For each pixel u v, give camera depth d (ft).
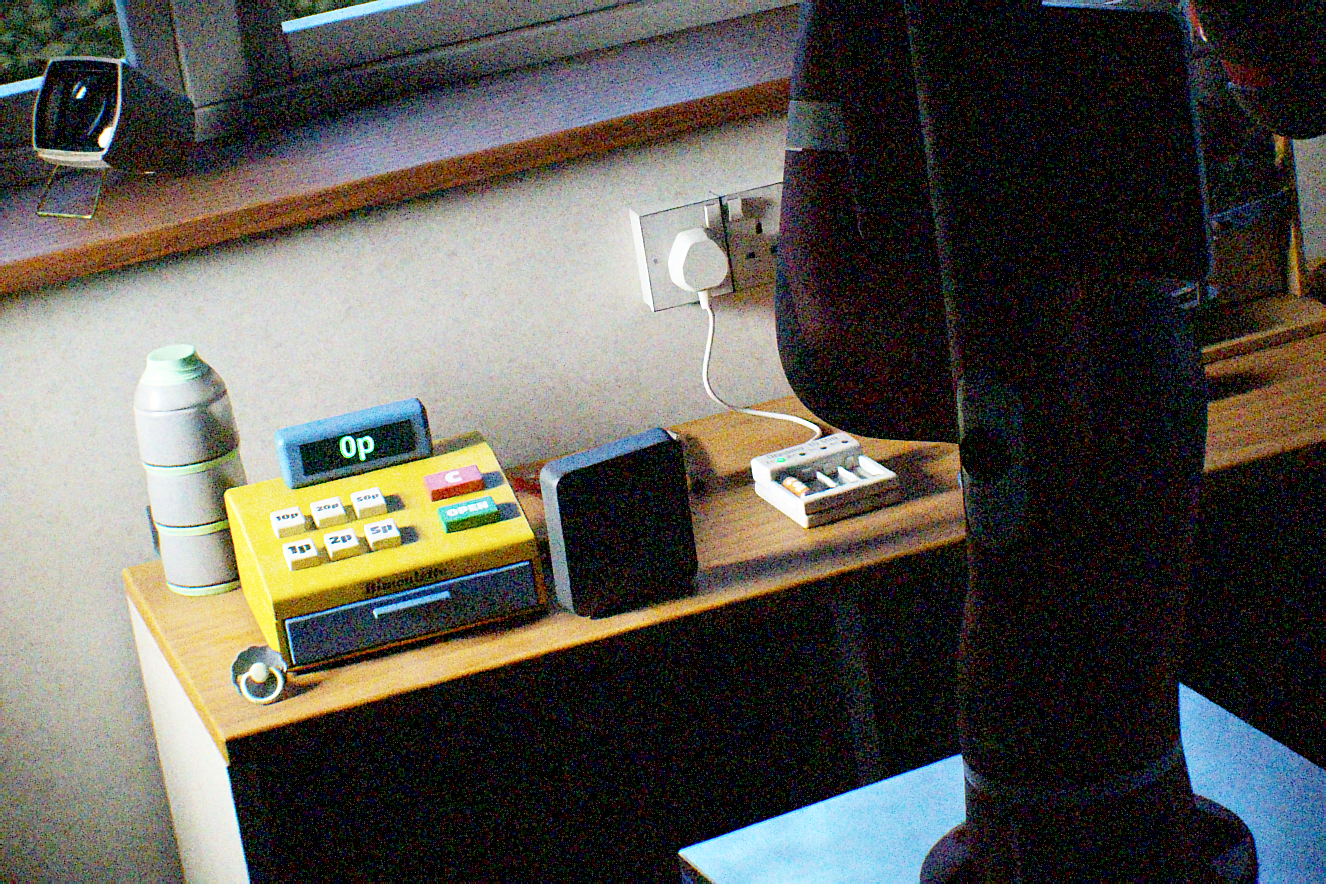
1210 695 11.333
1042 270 7.573
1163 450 7.725
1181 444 7.747
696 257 10.843
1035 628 7.725
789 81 10.919
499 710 11.090
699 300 10.974
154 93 10.740
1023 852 7.789
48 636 10.718
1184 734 8.629
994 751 7.826
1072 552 7.696
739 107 10.890
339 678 9.713
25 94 11.110
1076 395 7.659
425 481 10.028
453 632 9.881
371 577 9.751
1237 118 9.592
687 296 10.952
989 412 7.649
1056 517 7.674
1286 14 8.608
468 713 11.062
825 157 8.215
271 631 9.794
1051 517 7.673
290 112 11.298
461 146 10.747
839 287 8.142
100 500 10.672
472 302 10.870
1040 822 7.814
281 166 10.832
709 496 10.503
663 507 9.840
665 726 11.264
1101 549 7.694
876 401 8.115
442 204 10.774
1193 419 7.775
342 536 9.845
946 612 11.460
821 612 10.055
